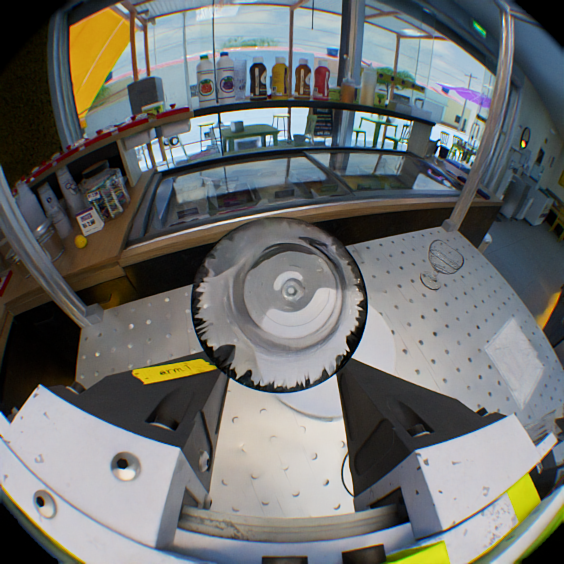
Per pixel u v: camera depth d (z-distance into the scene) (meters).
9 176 0.528
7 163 0.453
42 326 0.547
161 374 0.056
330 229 0.751
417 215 0.841
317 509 0.229
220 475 0.263
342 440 0.309
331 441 0.309
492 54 0.764
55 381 0.600
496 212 1.075
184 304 0.481
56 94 0.446
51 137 0.621
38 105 0.387
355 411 0.066
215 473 0.264
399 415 0.053
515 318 0.455
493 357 0.384
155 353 0.398
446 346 0.417
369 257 0.595
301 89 0.837
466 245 0.668
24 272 0.429
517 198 2.331
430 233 0.702
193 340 0.424
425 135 1.193
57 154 0.599
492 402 0.315
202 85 0.681
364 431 0.057
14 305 0.408
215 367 0.069
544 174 2.728
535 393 0.295
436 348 0.415
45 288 0.290
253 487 0.254
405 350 0.419
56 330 0.599
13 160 0.483
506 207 2.623
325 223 0.724
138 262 0.578
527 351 0.378
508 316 0.461
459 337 0.429
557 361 0.332
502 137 1.892
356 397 0.068
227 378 0.083
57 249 0.502
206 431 0.050
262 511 0.226
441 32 0.811
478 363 0.381
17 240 0.192
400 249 0.625
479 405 0.320
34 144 0.552
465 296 0.510
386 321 0.463
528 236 2.567
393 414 0.053
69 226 0.607
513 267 1.927
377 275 0.552
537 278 1.828
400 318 0.468
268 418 0.334
